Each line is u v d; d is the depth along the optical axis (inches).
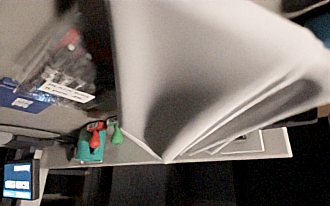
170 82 5.29
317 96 3.35
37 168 28.01
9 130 24.49
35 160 27.97
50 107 16.29
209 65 4.04
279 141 13.38
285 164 72.46
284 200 69.32
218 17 3.29
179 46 4.18
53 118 19.27
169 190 78.85
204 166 88.05
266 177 74.95
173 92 5.51
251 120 4.96
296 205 66.85
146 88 6.25
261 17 3.14
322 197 63.43
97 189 121.08
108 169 129.36
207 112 4.94
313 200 64.55
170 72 5.00
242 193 77.85
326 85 3.16
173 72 4.92
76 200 109.42
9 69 10.66
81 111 17.10
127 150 22.74
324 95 3.27
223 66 3.84
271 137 13.77
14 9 6.85
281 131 13.49
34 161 27.84
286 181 70.67
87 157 20.58
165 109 6.48
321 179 64.94
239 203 74.35
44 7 6.75
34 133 25.91
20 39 8.34
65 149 32.32
